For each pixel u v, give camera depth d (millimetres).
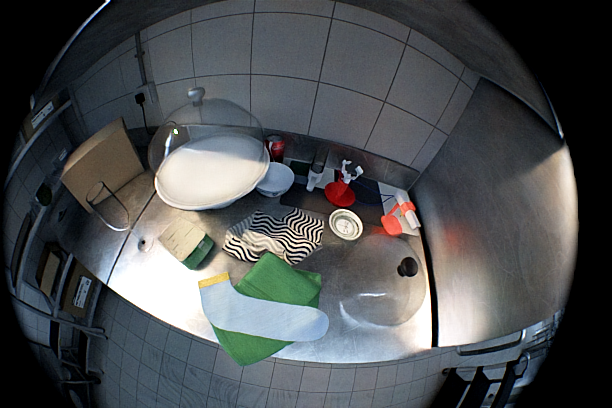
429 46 175
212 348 916
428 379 797
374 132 464
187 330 280
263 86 403
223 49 299
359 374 894
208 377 793
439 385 731
